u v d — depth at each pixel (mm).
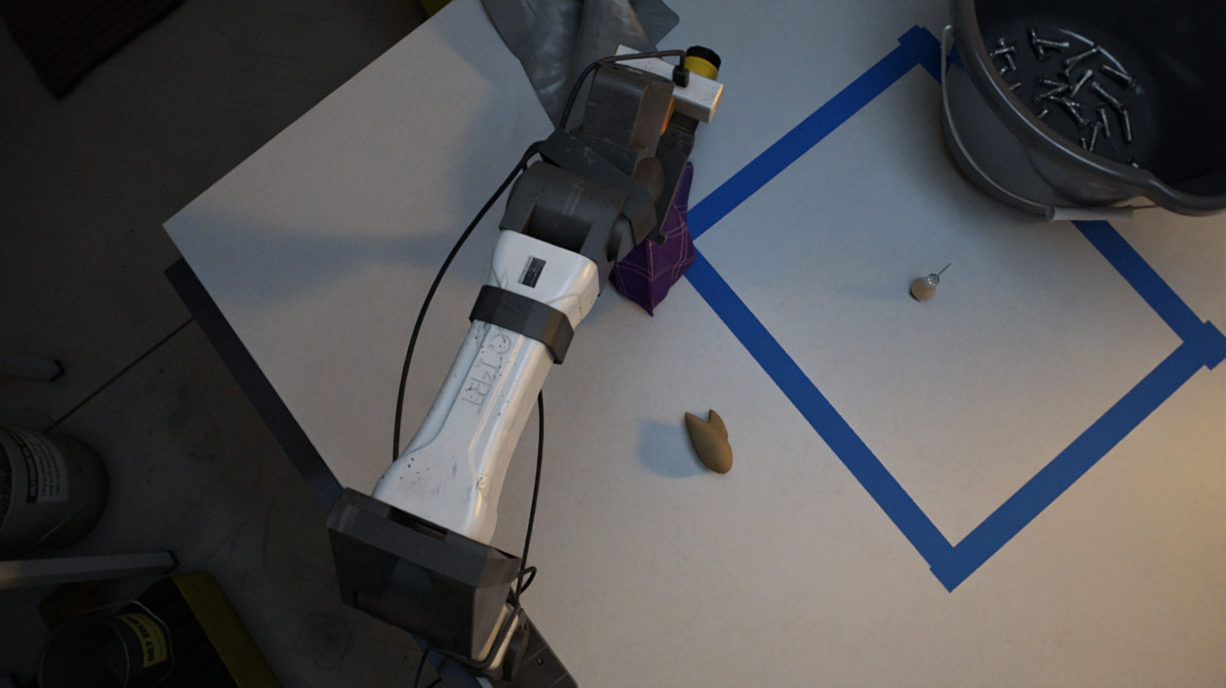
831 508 861
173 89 1859
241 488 1671
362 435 917
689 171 864
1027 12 919
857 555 850
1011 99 676
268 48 1857
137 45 1889
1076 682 810
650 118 564
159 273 1775
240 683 1474
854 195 922
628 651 851
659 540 870
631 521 876
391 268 952
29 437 1532
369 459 912
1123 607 819
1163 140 879
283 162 989
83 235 1808
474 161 968
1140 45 893
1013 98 676
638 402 899
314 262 961
